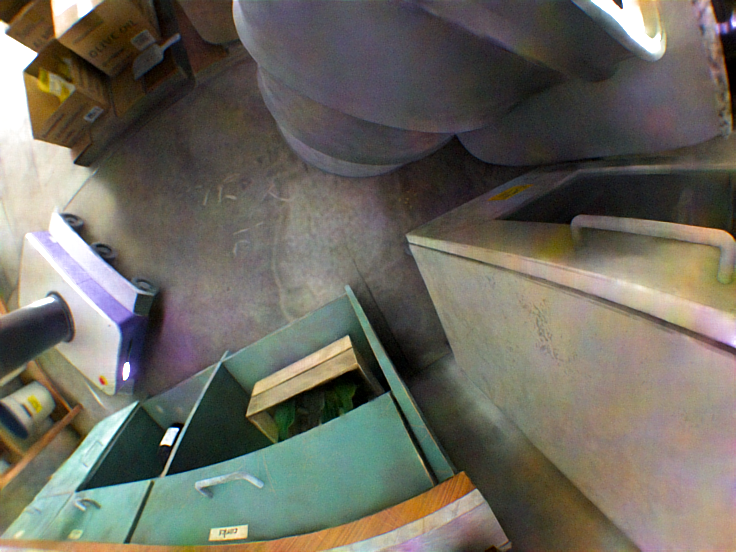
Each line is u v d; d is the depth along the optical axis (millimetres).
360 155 565
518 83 201
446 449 691
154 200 688
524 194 606
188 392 770
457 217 700
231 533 161
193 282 794
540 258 296
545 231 356
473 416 763
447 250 563
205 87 642
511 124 606
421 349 1094
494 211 588
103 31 227
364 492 196
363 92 271
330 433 295
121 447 481
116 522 145
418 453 221
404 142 457
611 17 55
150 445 630
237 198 779
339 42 181
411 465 209
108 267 542
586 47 103
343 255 919
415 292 1023
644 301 151
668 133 233
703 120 144
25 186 386
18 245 418
